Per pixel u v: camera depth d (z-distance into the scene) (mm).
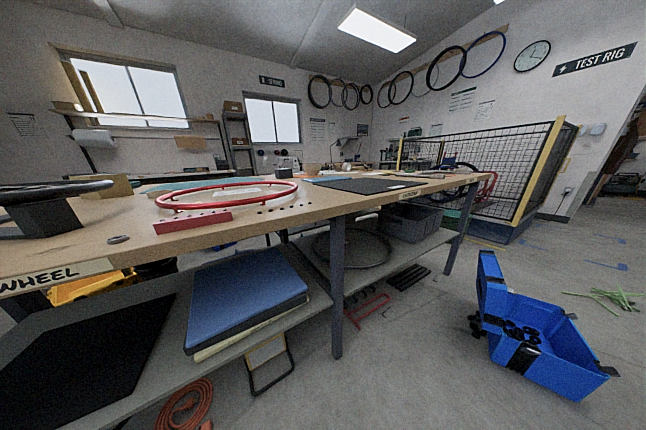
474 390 715
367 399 703
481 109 2726
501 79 2481
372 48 2978
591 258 1533
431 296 1200
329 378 776
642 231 1972
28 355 530
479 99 2722
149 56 2304
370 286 1259
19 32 1806
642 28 1651
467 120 2902
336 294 678
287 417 664
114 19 2010
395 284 1319
